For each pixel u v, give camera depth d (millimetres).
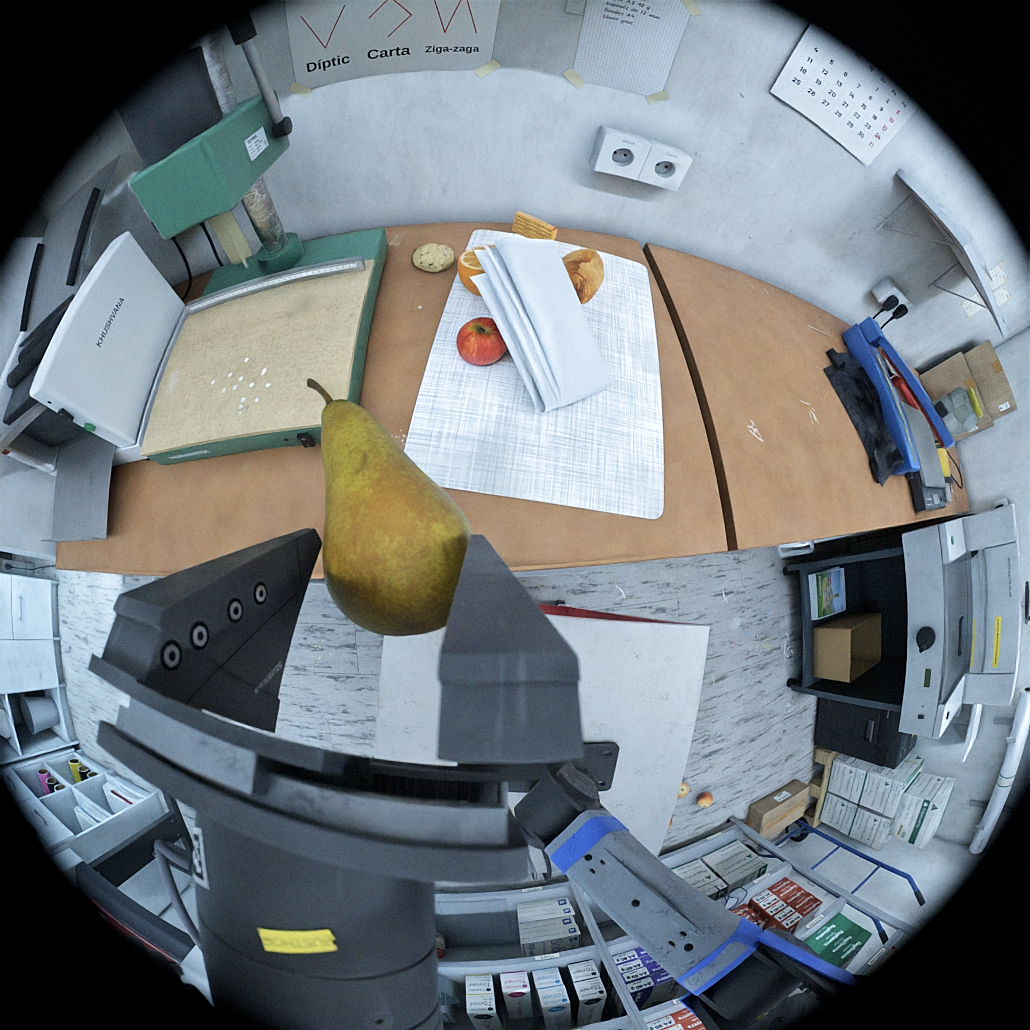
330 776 55
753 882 676
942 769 543
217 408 341
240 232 409
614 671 418
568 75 231
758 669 1352
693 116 270
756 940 74
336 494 142
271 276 365
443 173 421
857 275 505
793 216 419
